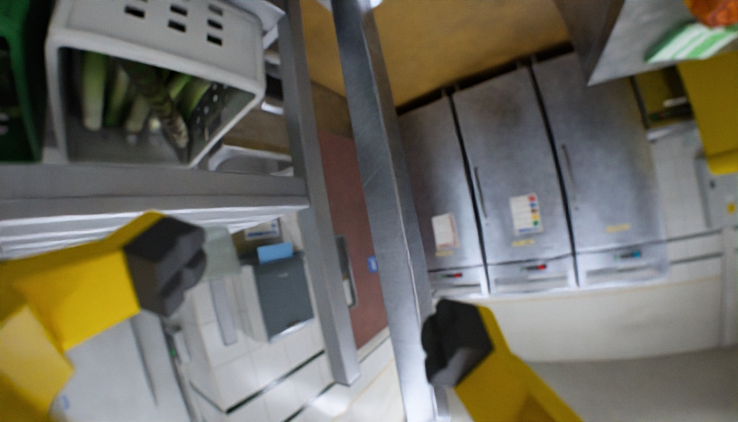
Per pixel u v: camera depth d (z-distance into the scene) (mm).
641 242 1446
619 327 2148
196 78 375
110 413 847
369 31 318
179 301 50
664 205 1864
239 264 1122
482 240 2250
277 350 1198
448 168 2218
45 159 788
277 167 1230
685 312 1761
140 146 453
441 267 2324
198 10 262
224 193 246
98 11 160
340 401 1476
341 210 1842
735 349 1356
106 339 938
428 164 2316
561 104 1674
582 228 1676
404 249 298
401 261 301
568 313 2447
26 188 103
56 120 222
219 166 998
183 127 427
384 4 1192
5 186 91
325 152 1794
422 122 2312
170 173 201
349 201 1942
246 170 1118
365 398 1689
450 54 1741
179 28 271
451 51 1704
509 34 1542
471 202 2133
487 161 2030
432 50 1669
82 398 762
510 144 1917
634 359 2021
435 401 295
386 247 311
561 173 1759
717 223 1492
